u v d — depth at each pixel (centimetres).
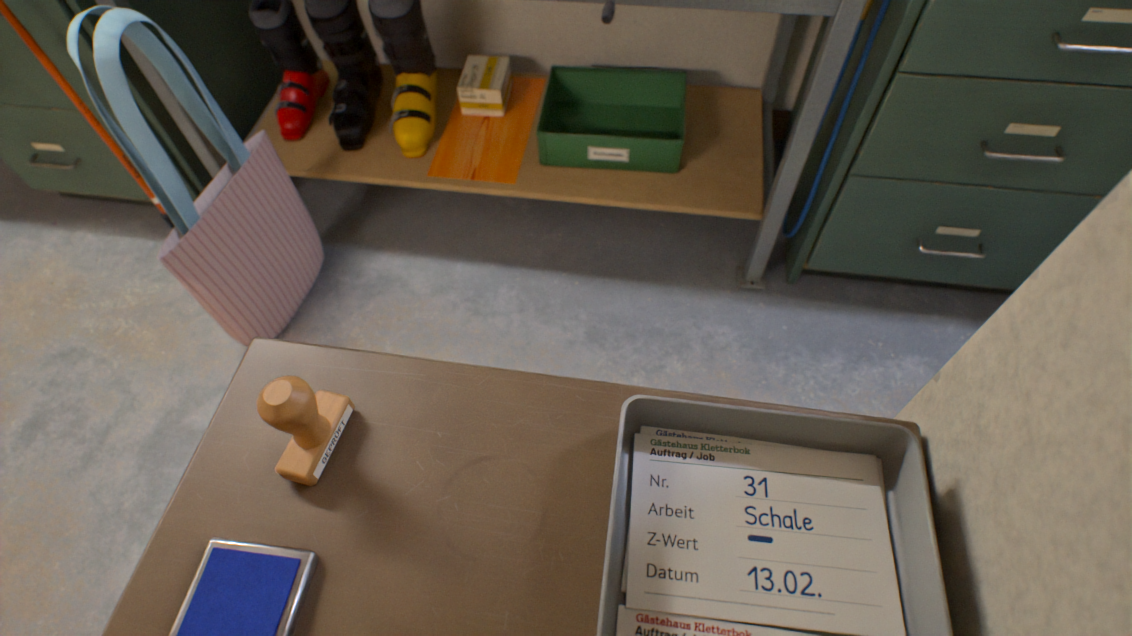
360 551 37.6
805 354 153.7
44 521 138.6
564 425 41.5
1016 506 30.9
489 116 175.1
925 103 114.4
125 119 109.1
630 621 34.3
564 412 42.0
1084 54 102.6
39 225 188.9
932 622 31.8
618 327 160.3
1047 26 100.0
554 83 172.6
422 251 177.0
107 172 171.7
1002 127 115.8
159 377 157.8
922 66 108.8
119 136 114.1
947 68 108.4
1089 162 118.8
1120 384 25.3
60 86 138.1
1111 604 24.4
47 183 180.6
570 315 162.9
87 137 161.1
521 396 42.8
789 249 166.7
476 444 41.0
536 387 43.2
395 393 43.4
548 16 175.2
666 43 175.9
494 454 40.6
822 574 35.0
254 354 45.6
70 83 146.3
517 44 184.0
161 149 116.2
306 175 167.0
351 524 38.5
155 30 150.8
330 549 37.7
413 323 163.6
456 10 178.4
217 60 172.7
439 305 166.4
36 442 149.3
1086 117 111.5
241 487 40.1
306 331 163.6
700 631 33.9
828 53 110.1
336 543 37.9
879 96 116.8
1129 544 23.9
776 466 38.6
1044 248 138.1
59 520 138.6
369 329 163.1
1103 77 105.2
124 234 185.4
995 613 31.5
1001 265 144.5
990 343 34.9
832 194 138.0
